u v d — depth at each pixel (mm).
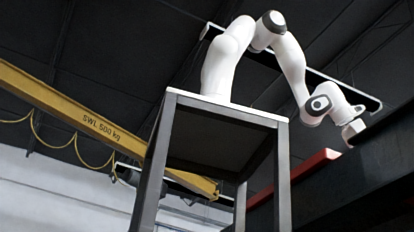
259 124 1199
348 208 1139
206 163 1476
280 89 6371
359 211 1147
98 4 5395
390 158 1145
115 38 5834
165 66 6223
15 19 5743
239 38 1593
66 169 8945
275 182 1123
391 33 5283
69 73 5947
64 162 9006
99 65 6348
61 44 6025
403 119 1149
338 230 1522
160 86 6632
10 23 5820
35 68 6575
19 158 8612
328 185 1354
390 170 1130
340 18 5155
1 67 4611
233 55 1465
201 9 5300
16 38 6062
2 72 4597
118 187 9271
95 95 6975
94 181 9090
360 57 5665
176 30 5619
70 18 5673
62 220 8431
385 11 5016
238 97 6577
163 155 1048
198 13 5357
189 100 1175
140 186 1359
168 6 4791
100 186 9093
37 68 6576
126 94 6202
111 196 9088
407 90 6084
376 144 1214
